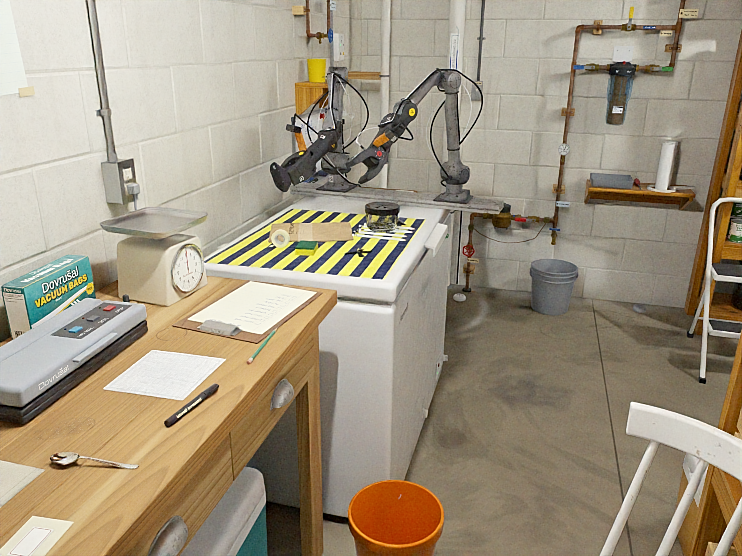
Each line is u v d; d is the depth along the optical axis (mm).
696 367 3059
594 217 3704
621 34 3342
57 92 1455
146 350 1315
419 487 1798
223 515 1424
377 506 1827
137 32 1713
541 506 2127
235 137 2321
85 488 909
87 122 1564
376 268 1806
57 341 1191
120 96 1671
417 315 2119
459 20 3443
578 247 3789
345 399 1854
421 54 3645
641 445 2457
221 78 2179
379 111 3823
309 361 1551
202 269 1625
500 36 3501
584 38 3395
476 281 4035
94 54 1560
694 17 3144
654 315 3644
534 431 2539
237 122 2324
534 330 3436
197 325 1426
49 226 1474
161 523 955
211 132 2150
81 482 921
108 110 1595
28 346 1171
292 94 2799
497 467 2320
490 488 2210
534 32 3449
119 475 937
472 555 1920
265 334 1386
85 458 953
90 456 980
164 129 1882
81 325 1258
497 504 2134
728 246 3210
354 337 1773
